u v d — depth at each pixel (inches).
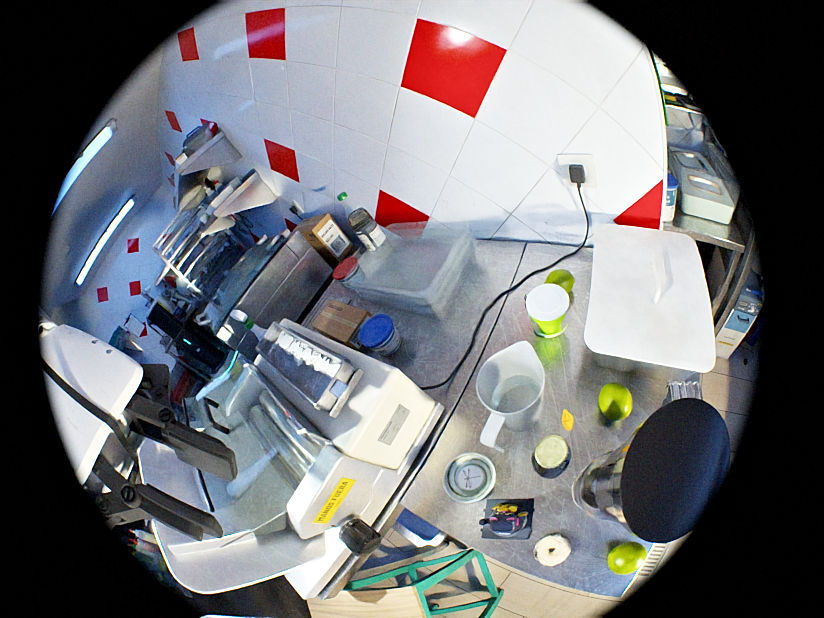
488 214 28.41
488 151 21.42
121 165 39.39
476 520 14.02
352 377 16.16
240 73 21.96
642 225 16.88
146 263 98.02
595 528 9.52
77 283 49.34
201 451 3.69
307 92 23.23
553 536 10.41
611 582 5.94
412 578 30.48
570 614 15.30
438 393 21.95
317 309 38.98
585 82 10.58
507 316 23.02
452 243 33.16
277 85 23.16
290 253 37.06
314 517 12.27
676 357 9.73
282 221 58.95
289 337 22.89
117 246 81.20
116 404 2.93
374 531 13.71
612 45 6.34
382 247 36.25
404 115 22.07
